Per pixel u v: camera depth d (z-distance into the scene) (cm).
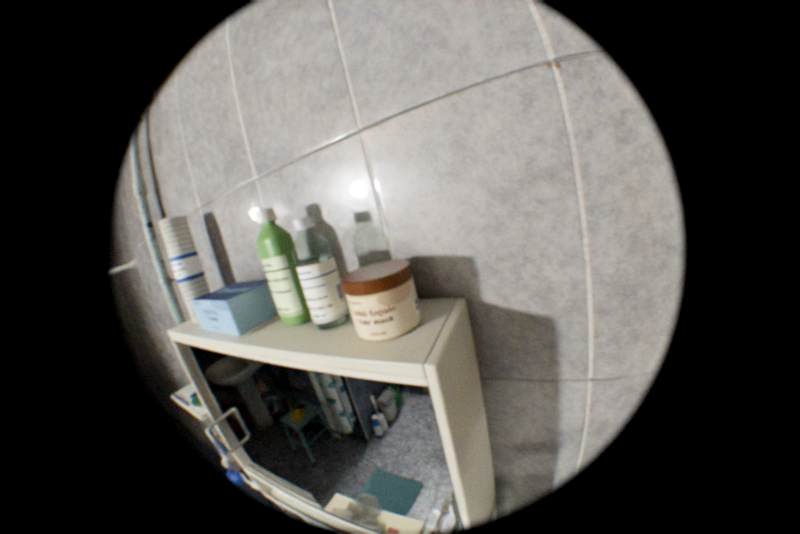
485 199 30.7
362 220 38.9
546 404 33.7
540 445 35.6
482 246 32.2
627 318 26.8
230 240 55.4
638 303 25.9
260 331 39.8
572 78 23.4
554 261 29.0
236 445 57.3
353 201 38.7
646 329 25.9
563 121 25.0
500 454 39.3
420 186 33.7
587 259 27.5
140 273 95.4
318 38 34.1
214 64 44.8
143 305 106.0
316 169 40.2
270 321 43.7
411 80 30.6
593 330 28.9
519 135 27.3
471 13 25.5
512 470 39.1
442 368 23.3
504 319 33.4
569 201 26.8
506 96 26.7
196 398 81.1
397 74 31.1
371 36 31.0
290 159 41.9
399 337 28.3
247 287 45.9
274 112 40.9
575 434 32.7
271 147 43.1
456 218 32.7
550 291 30.0
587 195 25.9
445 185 32.3
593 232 26.5
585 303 28.6
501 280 32.3
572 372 31.1
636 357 27.0
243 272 56.2
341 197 39.5
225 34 41.8
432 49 28.5
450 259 34.5
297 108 38.7
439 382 22.3
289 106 39.3
